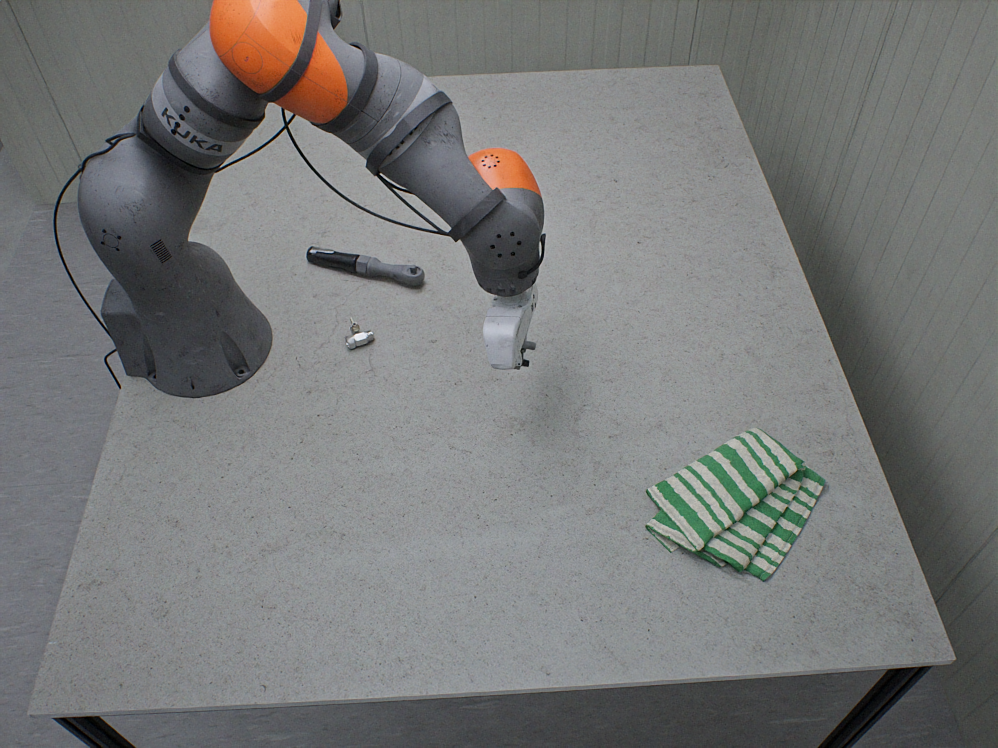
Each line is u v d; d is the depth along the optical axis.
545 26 2.823
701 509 1.306
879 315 2.213
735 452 1.368
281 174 1.917
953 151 1.821
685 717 1.971
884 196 2.141
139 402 1.504
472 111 2.063
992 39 1.655
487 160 1.194
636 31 2.859
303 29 0.976
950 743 1.920
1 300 2.890
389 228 1.792
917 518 2.081
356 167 1.928
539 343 1.578
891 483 2.205
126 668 1.197
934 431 1.978
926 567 2.051
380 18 2.761
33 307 2.866
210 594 1.268
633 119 2.032
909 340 2.066
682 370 1.531
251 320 1.527
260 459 1.422
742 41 2.913
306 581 1.279
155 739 1.956
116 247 1.243
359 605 1.254
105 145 1.255
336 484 1.389
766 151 2.956
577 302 1.644
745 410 1.472
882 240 2.168
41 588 2.203
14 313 2.849
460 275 1.697
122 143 1.244
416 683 1.178
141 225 1.229
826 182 2.482
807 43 2.543
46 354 2.728
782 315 1.614
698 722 1.964
